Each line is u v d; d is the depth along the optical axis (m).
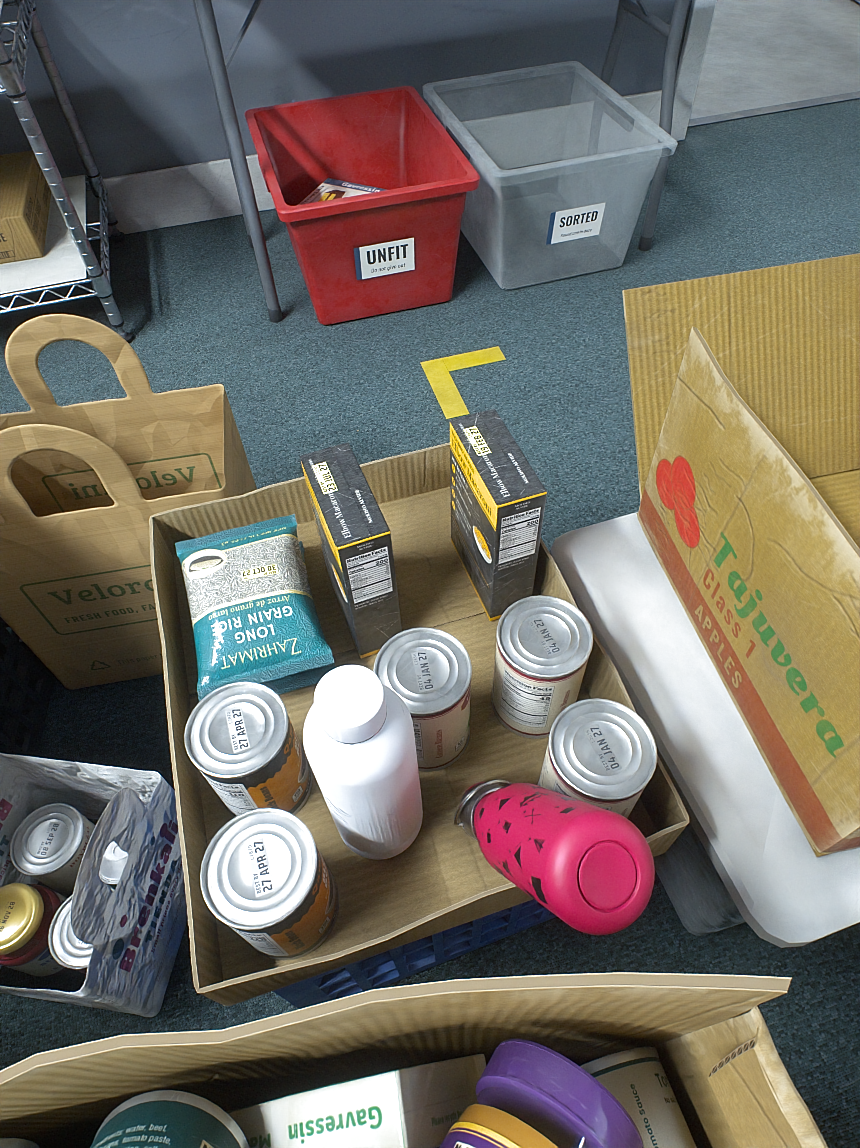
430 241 1.410
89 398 1.388
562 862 0.378
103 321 1.545
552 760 0.503
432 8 1.603
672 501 0.662
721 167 1.886
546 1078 0.308
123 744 0.949
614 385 1.362
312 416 1.336
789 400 0.747
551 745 0.509
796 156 1.910
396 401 1.354
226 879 0.464
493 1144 0.289
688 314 0.710
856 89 2.164
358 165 1.661
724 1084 0.317
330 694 0.419
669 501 0.668
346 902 0.556
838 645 0.467
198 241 1.739
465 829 0.564
